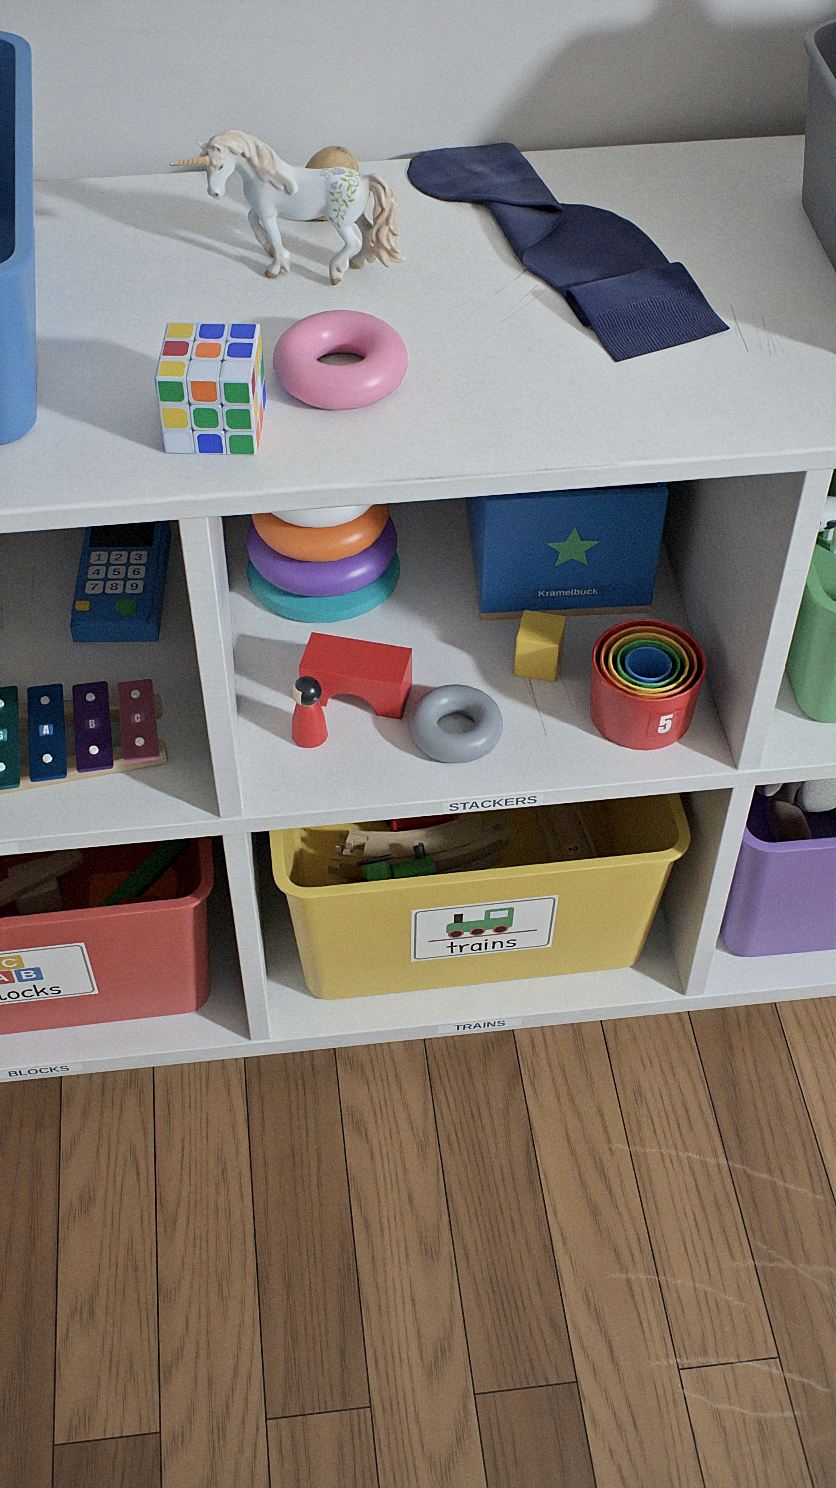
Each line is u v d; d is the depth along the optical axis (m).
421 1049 1.532
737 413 1.027
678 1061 1.524
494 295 1.109
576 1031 1.545
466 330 1.083
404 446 1.006
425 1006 1.480
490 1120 1.485
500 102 1.221
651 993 1.490
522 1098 1.499
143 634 1.326
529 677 1.310
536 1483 1.283
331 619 1.343
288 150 1.229
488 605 1.340
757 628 1.164
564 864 1.347
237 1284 1.385
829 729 1.277
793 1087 1.507
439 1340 1.355
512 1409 1.319
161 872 1.540
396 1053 1.529
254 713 1.286
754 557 1.156
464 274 1.125
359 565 1.324
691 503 1.312
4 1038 1.458
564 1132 1.477
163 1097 1.499
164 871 1.544
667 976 1.502
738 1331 1.361
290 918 1.542
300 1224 1.420
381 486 0.986
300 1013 1.475
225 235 1.155
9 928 1.308
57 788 1.237
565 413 1.027
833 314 1.096
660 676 1.236
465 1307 1.373
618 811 1.561
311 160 1.137
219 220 1.167
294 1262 1.398
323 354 1.053
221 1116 1.487
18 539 1.415
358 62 1.185
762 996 1.500
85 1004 1.432
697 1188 1.443
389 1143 1.470
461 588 1.378
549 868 1.345
